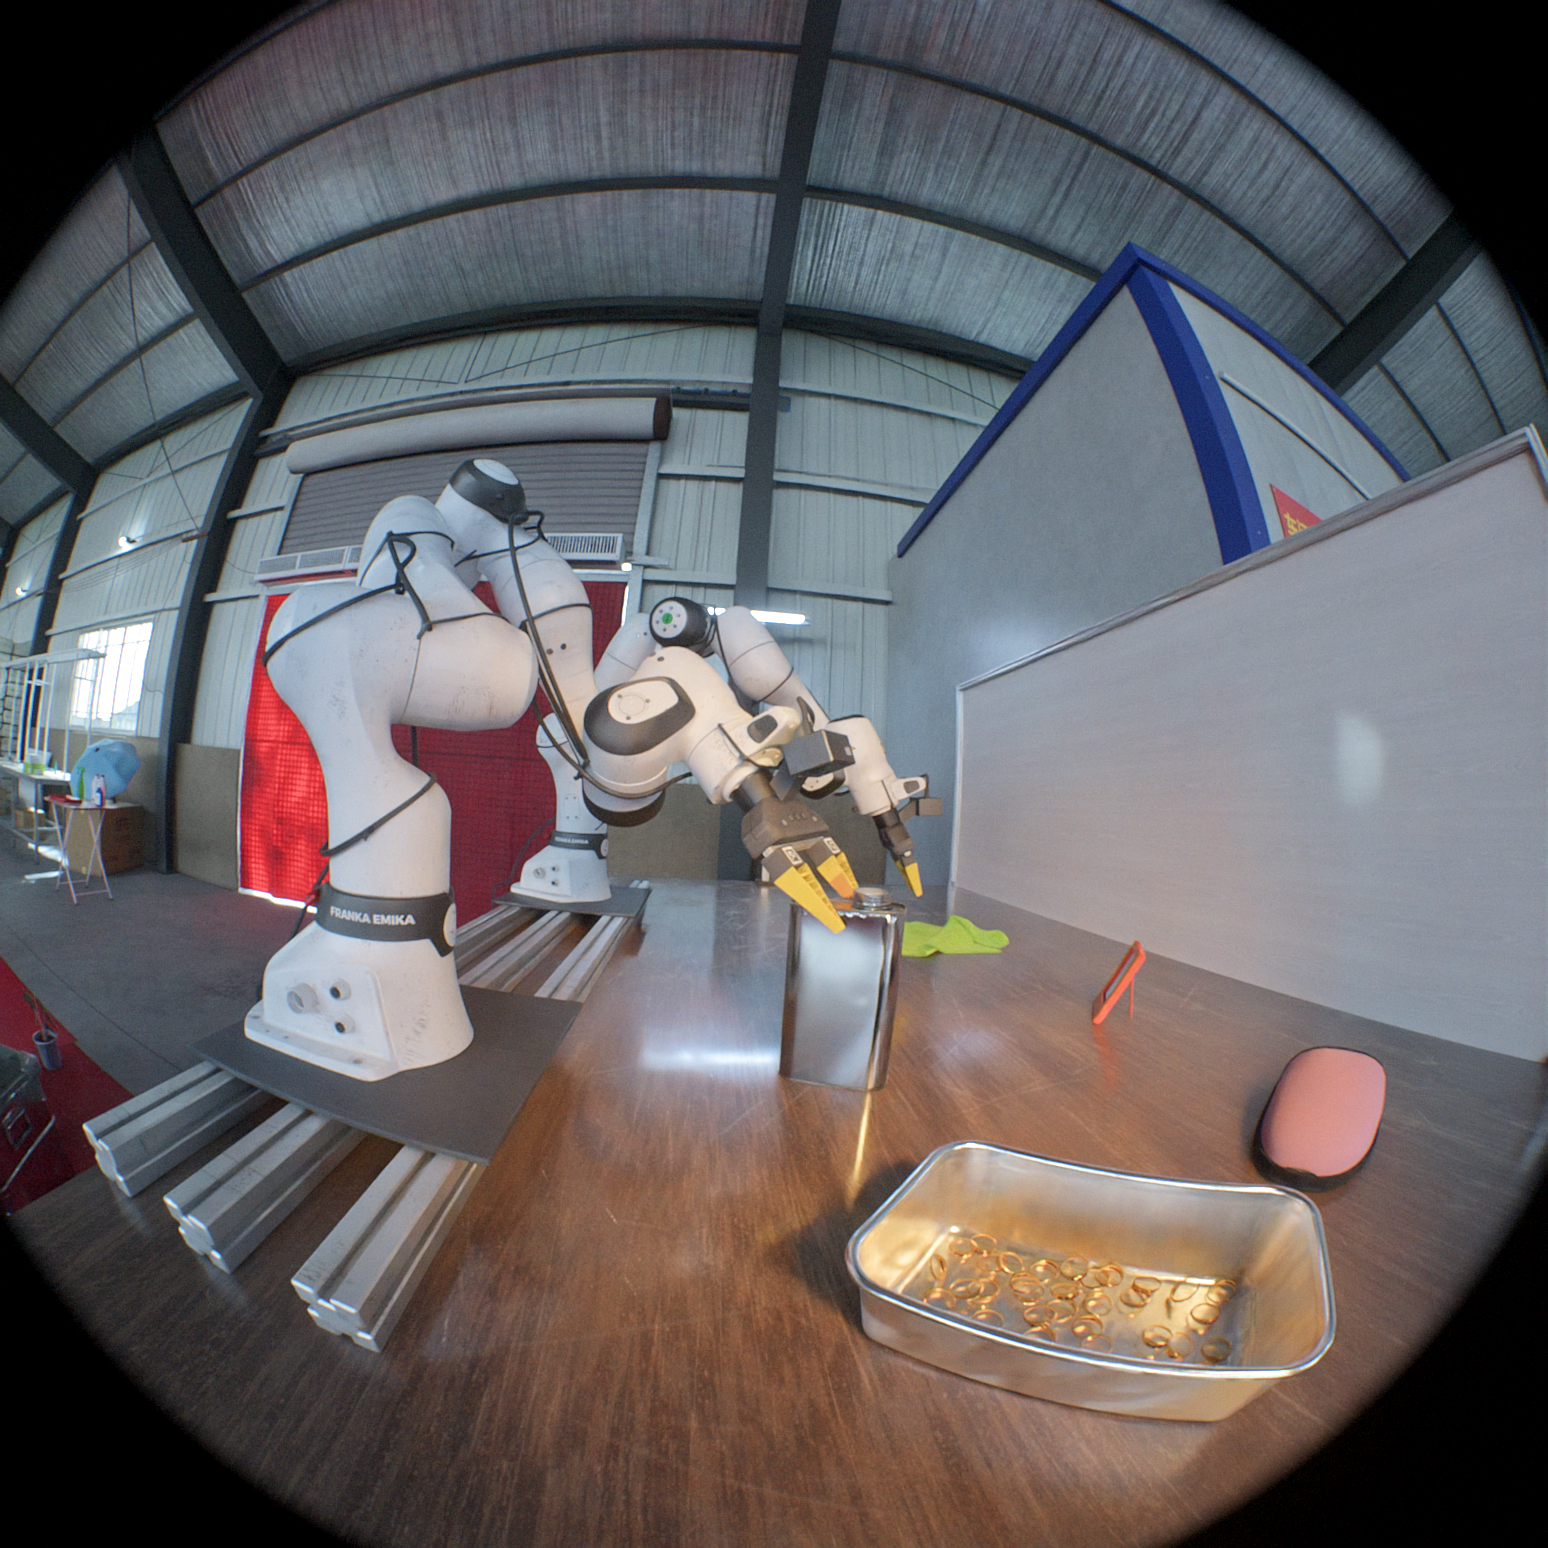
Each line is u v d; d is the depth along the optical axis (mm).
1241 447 860
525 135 1784
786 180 2128
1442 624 282
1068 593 1629
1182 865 819
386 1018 318
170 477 3179
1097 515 1426
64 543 2675
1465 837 249
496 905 3276
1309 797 539
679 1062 506
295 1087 242
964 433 3958
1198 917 756
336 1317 97
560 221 2661
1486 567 188
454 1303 153
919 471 3882
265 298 2316
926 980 805
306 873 3144
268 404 3172
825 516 3776
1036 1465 61
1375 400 2243
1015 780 1500
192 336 2196
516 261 2970
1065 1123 362
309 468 3210
